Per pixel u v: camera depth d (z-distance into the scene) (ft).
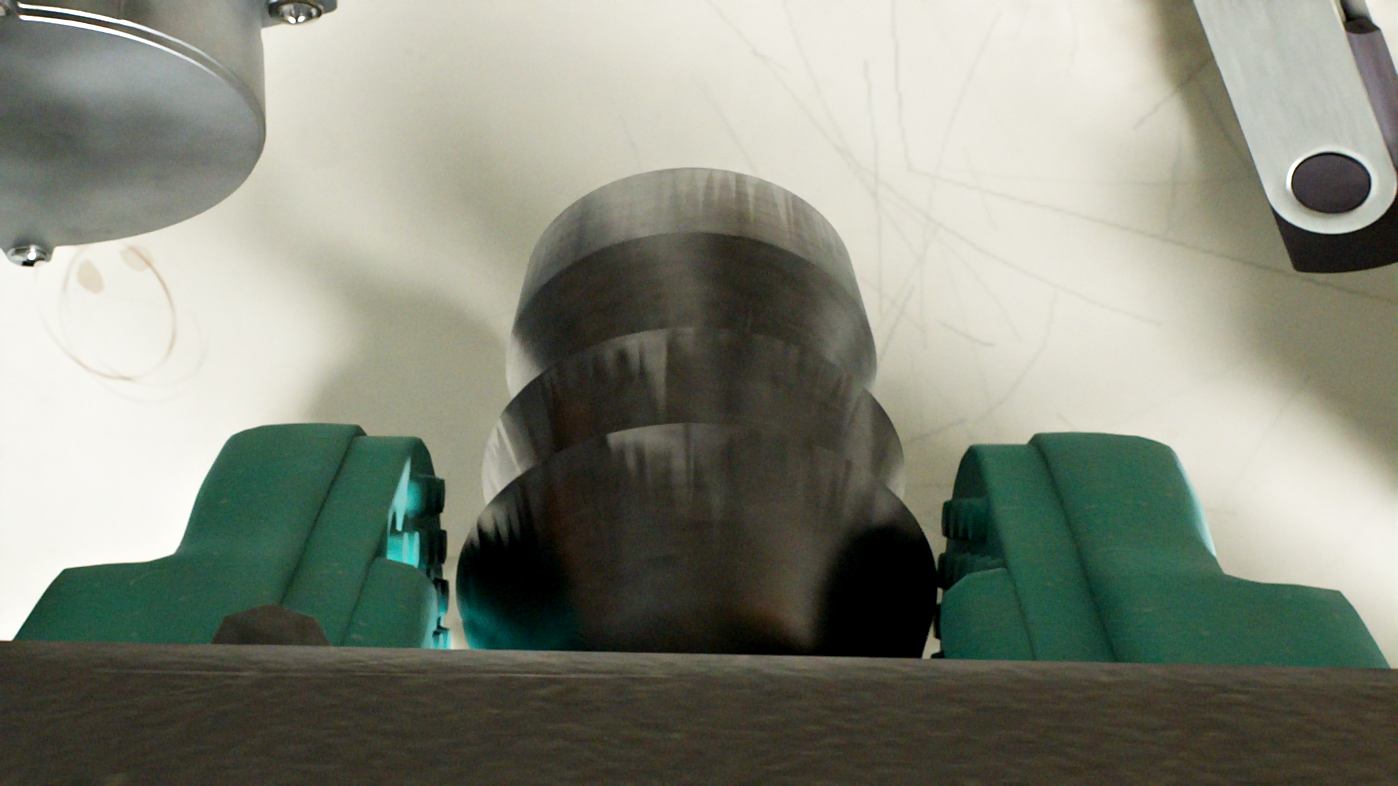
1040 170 1.123
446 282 1.375
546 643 0.398
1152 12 1.060
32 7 1.027
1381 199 0.992
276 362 1.486
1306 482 1.105
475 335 1.377
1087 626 0.351
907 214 1.175
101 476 1.635
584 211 0.657
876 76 1.155
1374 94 0.981
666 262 0.580
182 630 0.350
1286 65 0.993
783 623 0.389
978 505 0.402
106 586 0.367
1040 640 0.347
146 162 1.143
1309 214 1.013
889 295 1.200
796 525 0.418
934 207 1.164
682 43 1.214
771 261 0.586
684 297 0.559
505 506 0.450
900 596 0.424
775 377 0.496
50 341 1.610
